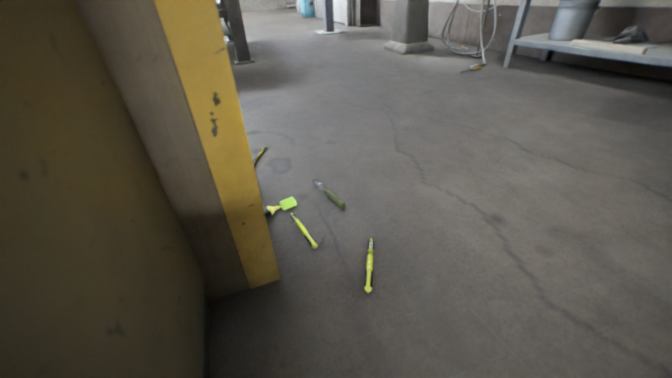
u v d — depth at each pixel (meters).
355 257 0.618
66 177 0.199
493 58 1.996
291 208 0.765
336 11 4.168
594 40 1.519
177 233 0.413
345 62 2.125
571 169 0.846
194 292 0.425
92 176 0.230
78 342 0.175
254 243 0.512
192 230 0.455
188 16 0.319
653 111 1.139
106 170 0.254
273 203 0.786
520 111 1.217
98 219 0.224
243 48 2.228
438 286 0.549
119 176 0.276
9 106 0.167
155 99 0.347
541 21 1.862
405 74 1.778
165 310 0.307
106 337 0.201
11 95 0.171
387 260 0.606
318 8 4.868
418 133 1.094
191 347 0.359
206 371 0.429
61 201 0.188
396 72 1.827
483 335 0.471
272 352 0.465
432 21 2.772
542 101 1.295
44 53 0.212
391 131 1.121
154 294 0.289
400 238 0.656
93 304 0.195
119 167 0.281
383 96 1.462
